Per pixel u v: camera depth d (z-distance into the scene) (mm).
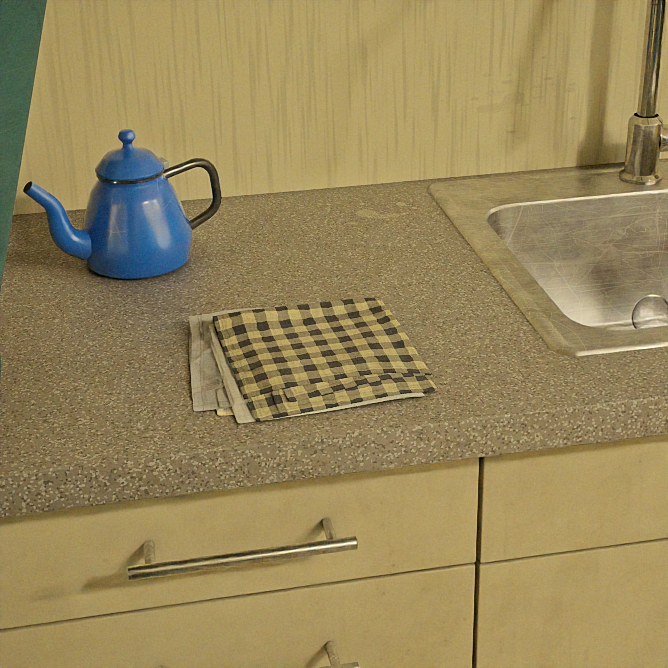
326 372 1133
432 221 1501
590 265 1591
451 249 1423
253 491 1122
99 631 1155
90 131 1524
